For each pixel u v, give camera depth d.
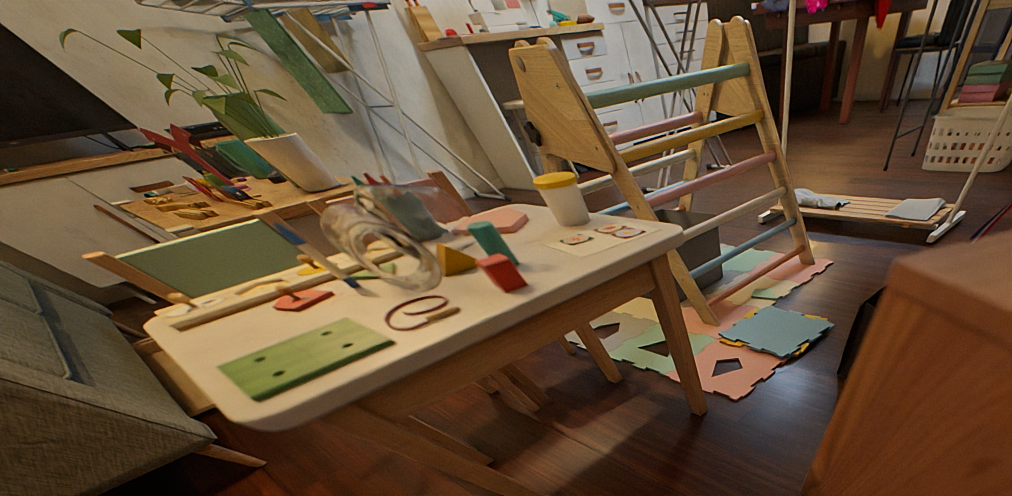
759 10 2.509
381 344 0.309
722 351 1.021
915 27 3.166
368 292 0.396
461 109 2.148
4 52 1.205
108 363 0.870
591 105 0.722
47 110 1.303
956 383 0.198
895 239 1.438
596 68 2.206
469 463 0.450
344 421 0.321
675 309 0.559
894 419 0.267
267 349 0.317
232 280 0.549
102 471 0.676
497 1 1.880
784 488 0.715
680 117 1.036
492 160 2.399
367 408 0.335
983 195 1.674
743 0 2.891
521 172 2.357
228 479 0.865
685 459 0.786
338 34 1.687
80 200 1.377
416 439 0.380
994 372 0.175
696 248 1.126
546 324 0.418
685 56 2.658
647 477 0.762
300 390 0.280
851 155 2.344
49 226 1.365
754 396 0.900
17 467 0.605
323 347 0.311
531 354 1.112
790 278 1.276
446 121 2.166
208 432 0.772
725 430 0.832
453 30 1.907
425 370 0.352
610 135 0.930
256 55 1.608
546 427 0.890
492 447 0.860
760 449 0.786
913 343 0.211
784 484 0.721
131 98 1.470
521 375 0.831
